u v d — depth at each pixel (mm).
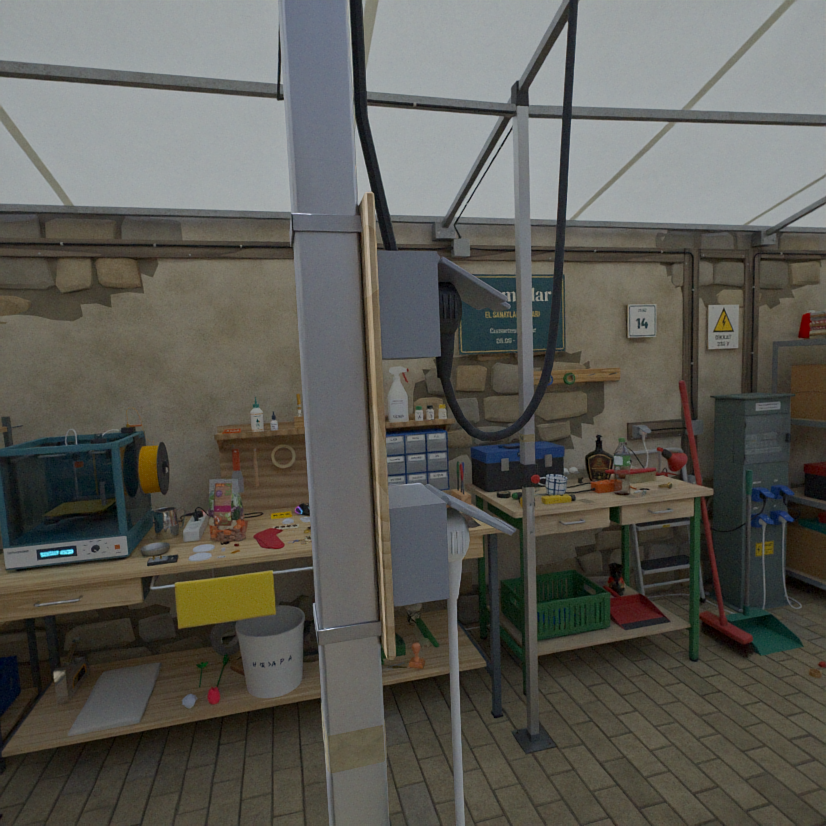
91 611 2373
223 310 2394
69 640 2363
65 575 1665
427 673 2077
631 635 2327
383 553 331
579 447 2909
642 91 1839
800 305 3190
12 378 2222
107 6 1341
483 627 2676
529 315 1784
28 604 1641
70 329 2259
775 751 1845
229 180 2105
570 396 2866
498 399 2766
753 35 1646
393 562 340
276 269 2433
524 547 1883
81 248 2227
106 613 2402
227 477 2310
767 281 3110
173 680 2101
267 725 2096
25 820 1688
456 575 379
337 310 330
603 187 2427
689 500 2324
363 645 353
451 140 2006
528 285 1774
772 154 2292
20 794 1797
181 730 2089
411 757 1890
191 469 2420
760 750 1852
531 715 1924
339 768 355
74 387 2283
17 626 2309
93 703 1961
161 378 2361
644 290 2925
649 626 2395
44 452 1696
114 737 2070
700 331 3027
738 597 2877
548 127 1986
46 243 2186
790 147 2255
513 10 1484
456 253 2572
